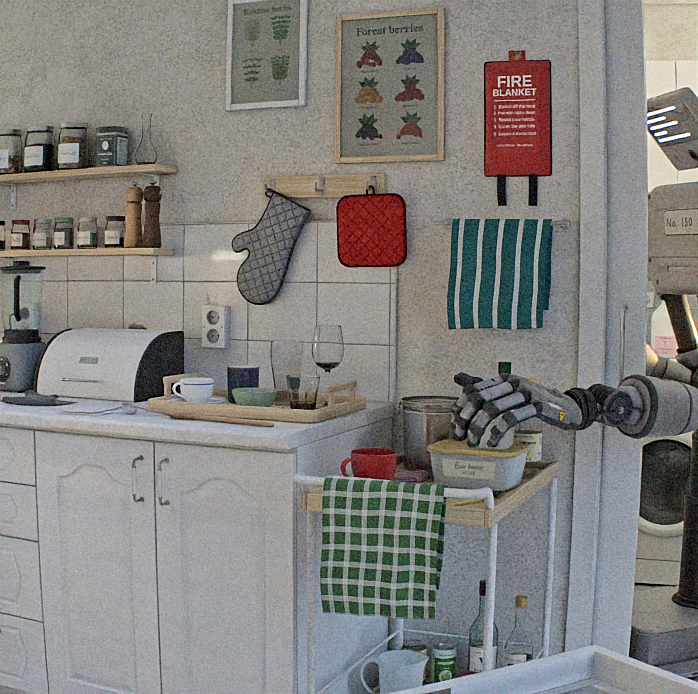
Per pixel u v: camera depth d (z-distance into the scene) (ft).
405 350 9.441
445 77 9.141
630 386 7.911
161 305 10.331
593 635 9.072
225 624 8.029
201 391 8.760
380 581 7.130
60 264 10.774
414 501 7.007
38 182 10.862
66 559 8.583
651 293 15.639
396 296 9.415
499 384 7.373
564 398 7.544
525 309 8.822
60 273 10.780
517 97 8.808
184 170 10.177
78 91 10.609
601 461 8.968
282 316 9.844
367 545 7.146
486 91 8.972
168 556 8.183
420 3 9.178
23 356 9.937
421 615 7.042
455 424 7.434
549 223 8.682
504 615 9.237
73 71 10.622
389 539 7.088
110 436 8.371
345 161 9.487
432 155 9.179
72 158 10.290
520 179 8.953
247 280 9.820
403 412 8.869
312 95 9.625
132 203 10.093
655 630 9.560
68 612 8.623
